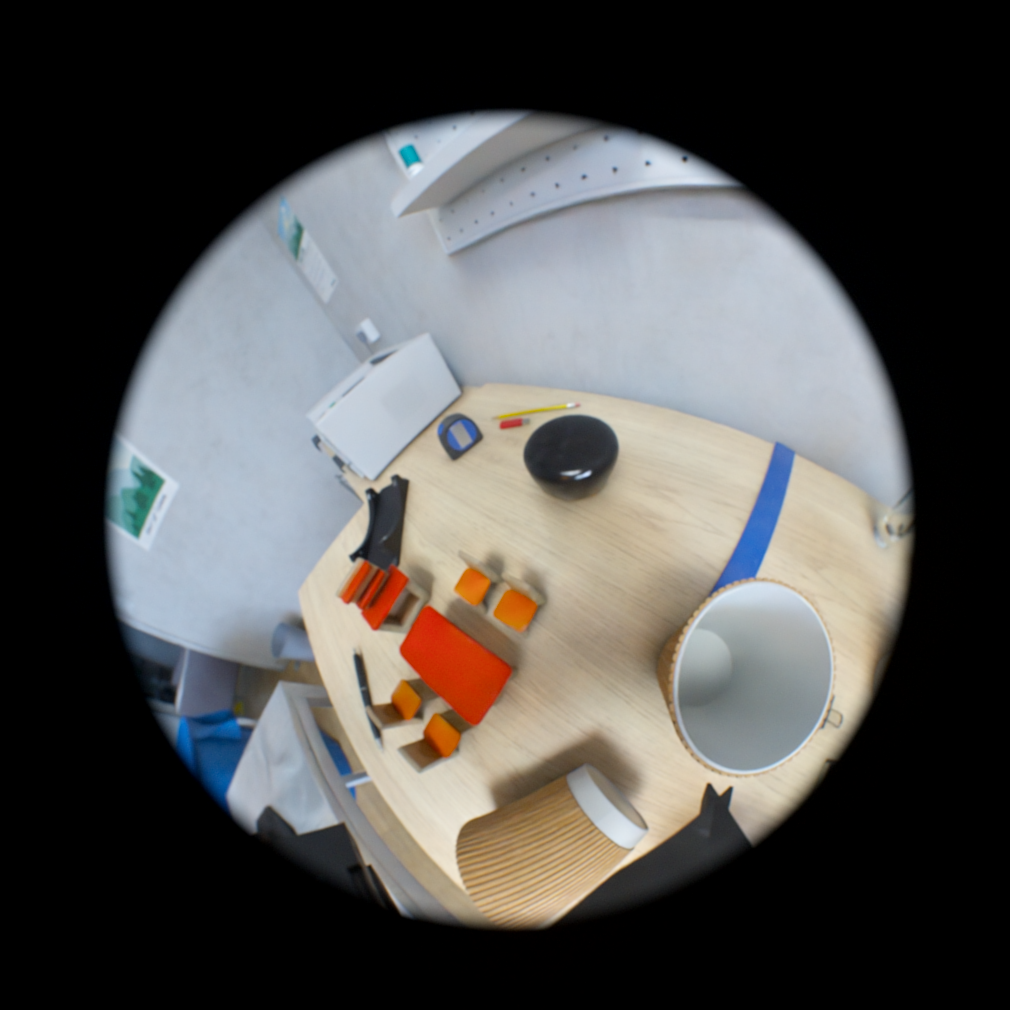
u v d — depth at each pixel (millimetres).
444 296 415
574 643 208
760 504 197
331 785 161
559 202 152
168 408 382
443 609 273
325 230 314
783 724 59
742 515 204
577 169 106
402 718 180
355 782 425
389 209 239
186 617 620
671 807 97
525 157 108
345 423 437
